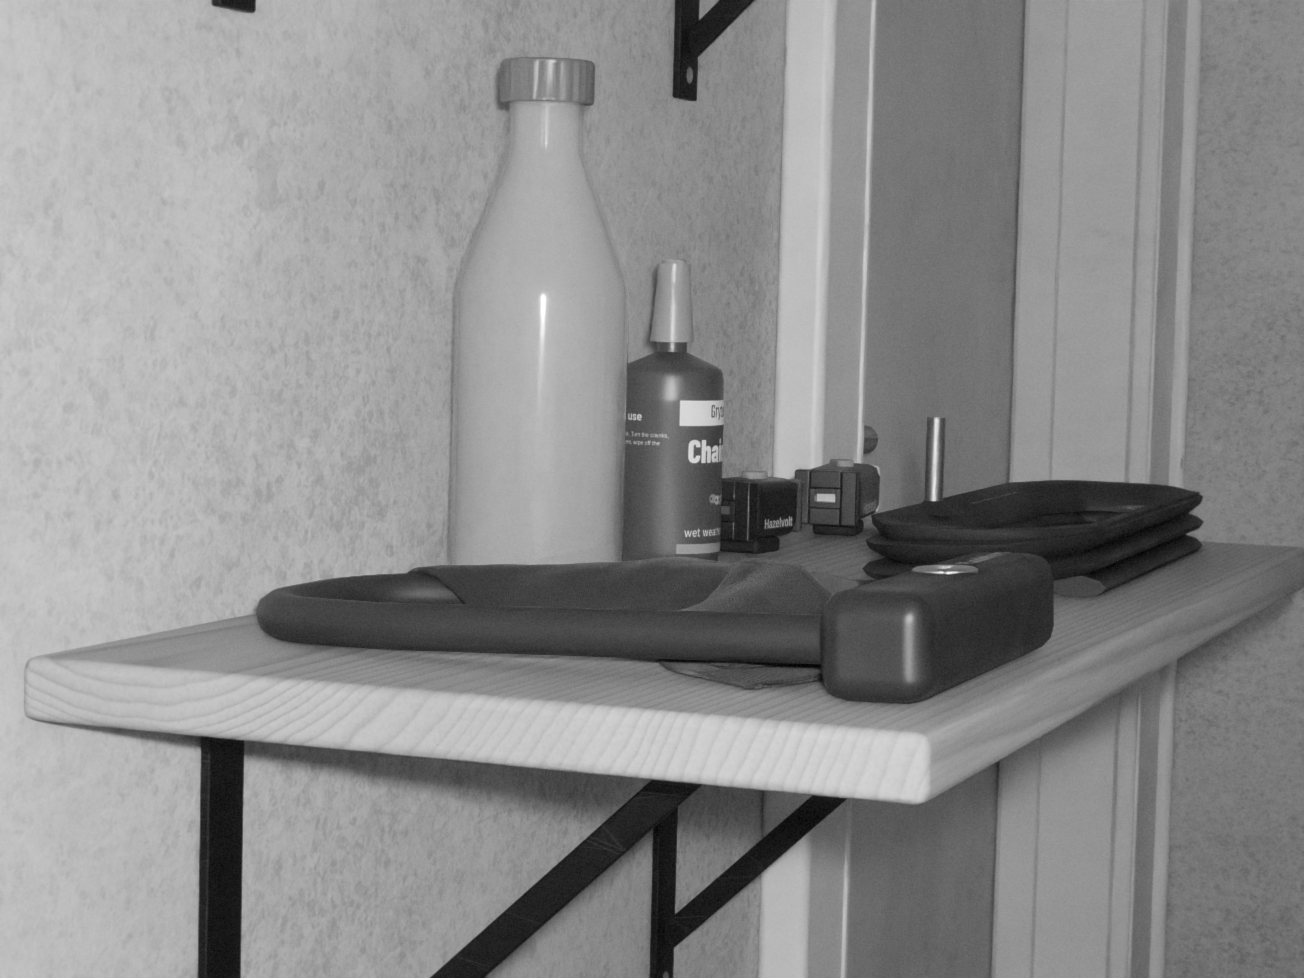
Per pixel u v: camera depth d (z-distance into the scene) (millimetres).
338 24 1026
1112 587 1114
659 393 1141
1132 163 2294
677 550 1145
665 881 1364
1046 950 2360
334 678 825
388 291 1074
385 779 1092
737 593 894
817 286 1478
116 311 899
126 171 900
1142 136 2302
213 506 961
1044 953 2360
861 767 756
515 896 1214
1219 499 2473
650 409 1142
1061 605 1072
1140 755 2350
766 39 1454
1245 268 2453
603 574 960
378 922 1093
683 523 1145
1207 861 2496
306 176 1010
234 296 967
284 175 995
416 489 1105
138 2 901
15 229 845
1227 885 2490
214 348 956
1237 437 2464
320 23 1013
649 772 780
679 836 1396
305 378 1017
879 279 1979
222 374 962
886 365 2005
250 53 969
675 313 1152
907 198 2032
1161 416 2359
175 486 937
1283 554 1315
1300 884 2466
